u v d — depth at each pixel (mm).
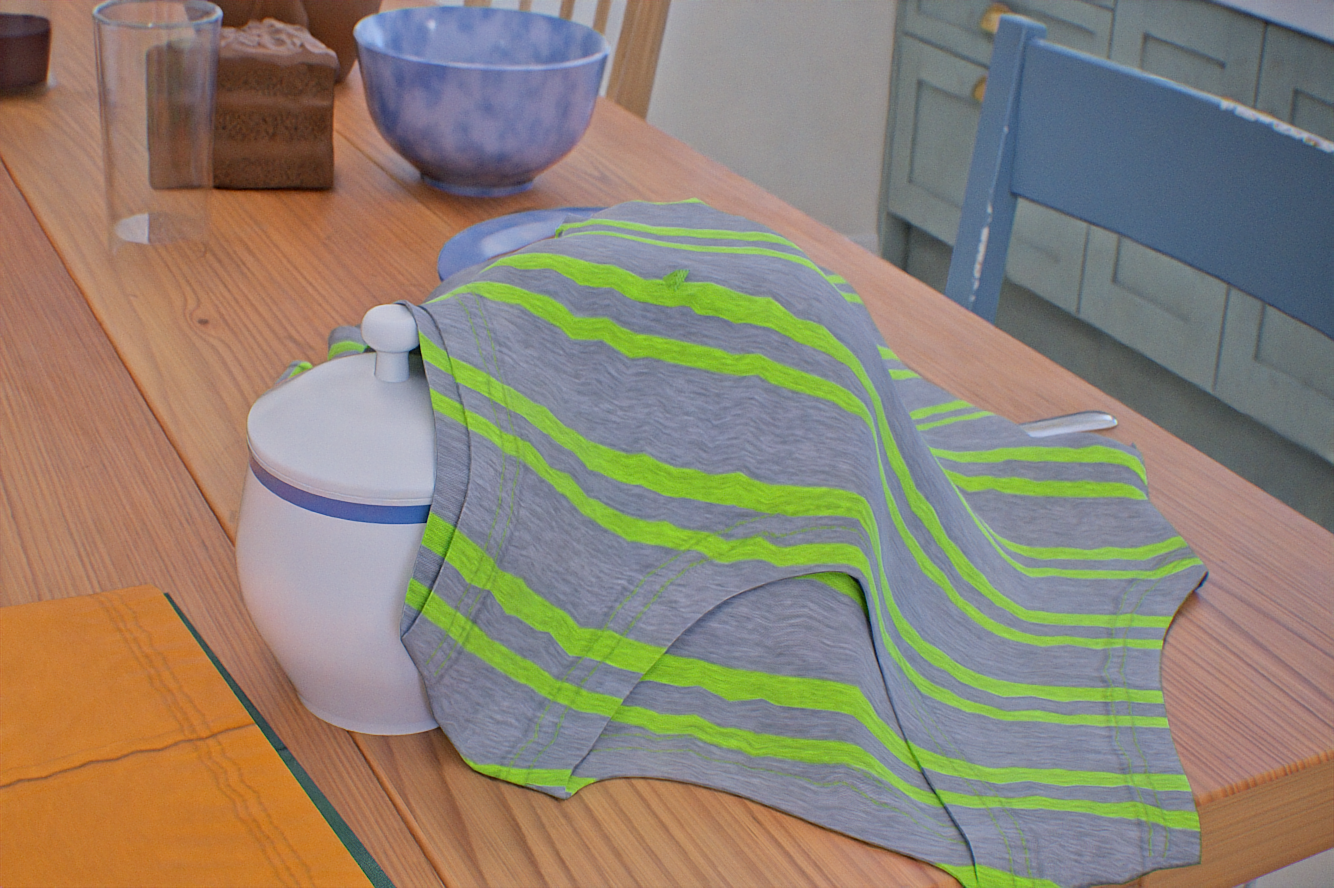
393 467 515
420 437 523
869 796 526
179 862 476
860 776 529
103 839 481
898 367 833
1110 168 1121
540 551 541
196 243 933
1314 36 2553
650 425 579
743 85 3348
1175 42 2804
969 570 631
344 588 518
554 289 568
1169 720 588
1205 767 565
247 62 992
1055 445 724
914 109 3430
